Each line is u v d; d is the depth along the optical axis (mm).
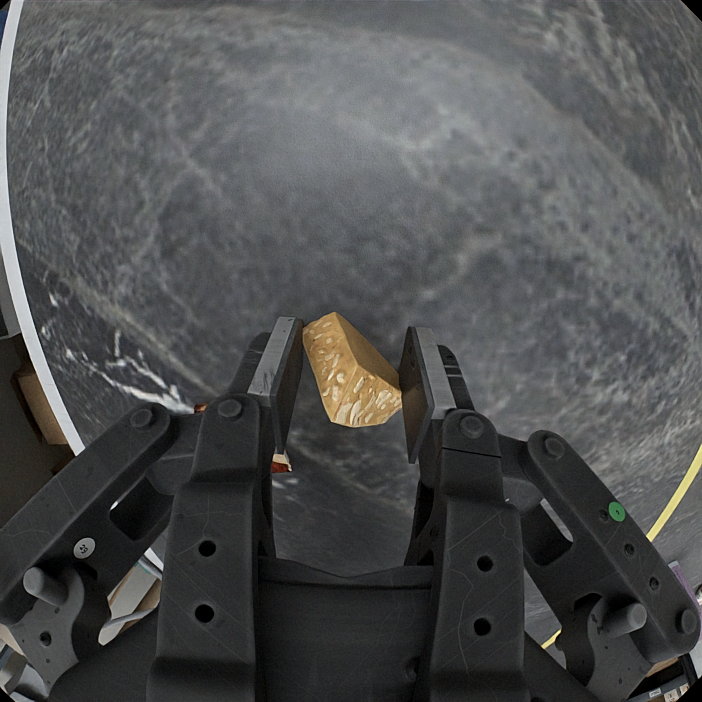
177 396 143
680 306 92
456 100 81
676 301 91
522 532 60
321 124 91
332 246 107
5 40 65
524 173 88
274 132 93
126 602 1176
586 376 112
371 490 150
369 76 82
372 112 87
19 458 841
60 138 97
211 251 113
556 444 56
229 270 115
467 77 77
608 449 124
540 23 61
